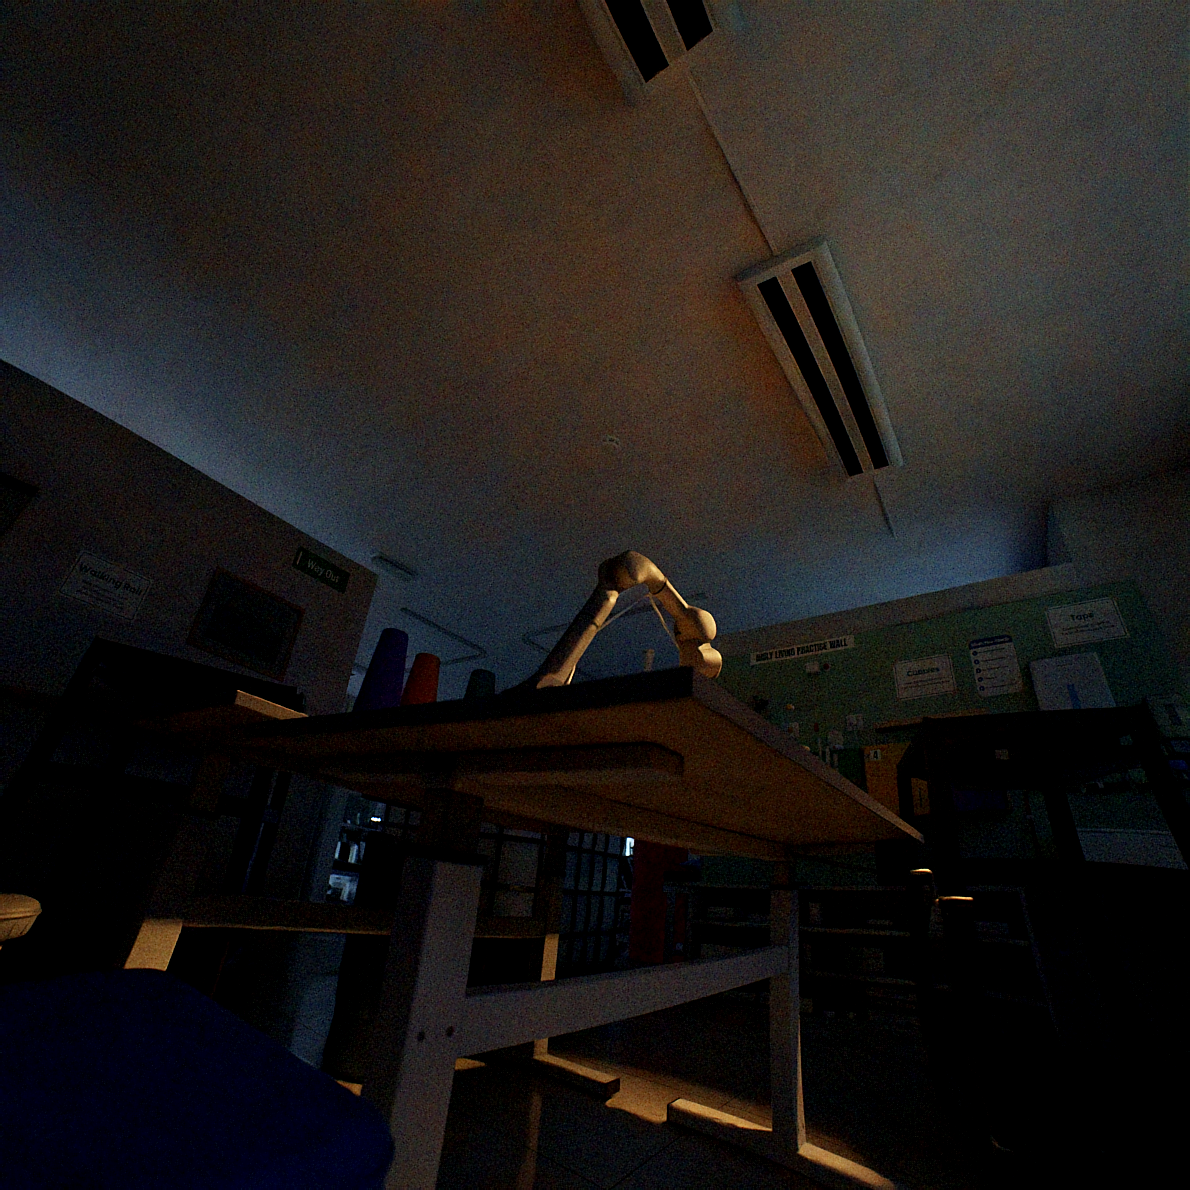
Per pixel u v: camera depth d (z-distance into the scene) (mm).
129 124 1567
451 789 590
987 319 1876
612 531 3380
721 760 524
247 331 2240
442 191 1698
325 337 2260
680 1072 1596
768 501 2989
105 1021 349
